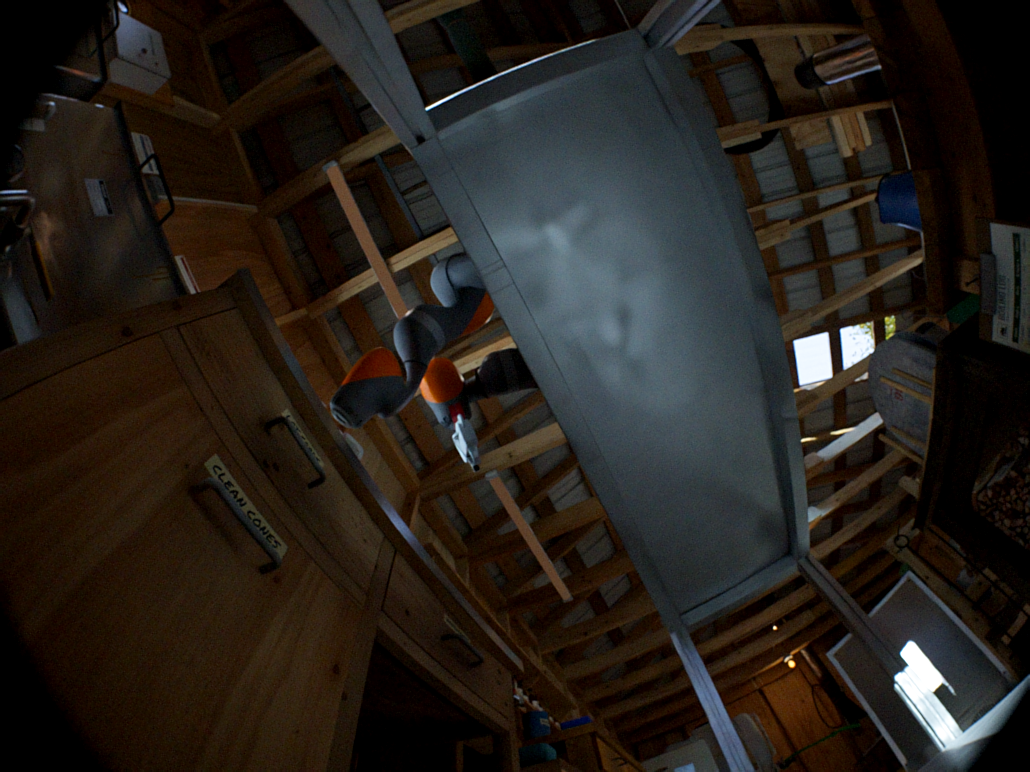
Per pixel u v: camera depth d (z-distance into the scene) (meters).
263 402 0.506
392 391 0.913
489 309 1.157
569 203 0.495
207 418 0.388
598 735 1.086
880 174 2.288
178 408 0.343
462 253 1.054
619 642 3.906
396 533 0.688
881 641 0.489
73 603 0.144
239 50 1.528
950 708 0.573
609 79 0.438
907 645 0.870
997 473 1.865
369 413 0.890
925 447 0.693
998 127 0.360
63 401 0.197
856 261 2.795
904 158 2.141
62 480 0.177
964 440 0.524
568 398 0.549
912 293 2.675
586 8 2.464
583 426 0.566
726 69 2.422
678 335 0.575
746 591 0.773
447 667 0.632
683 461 0.655
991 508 1.845
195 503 0.320
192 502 0.317
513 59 2.511
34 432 0.160
